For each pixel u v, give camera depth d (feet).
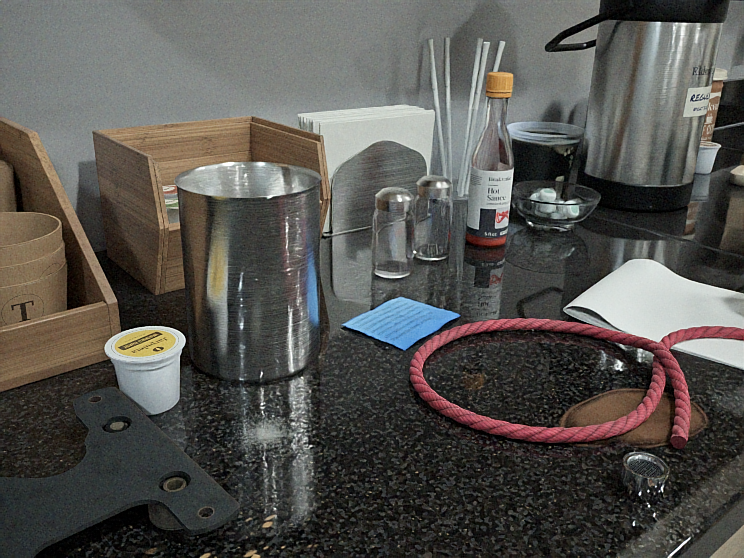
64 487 1.214
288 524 1.243
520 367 1.785
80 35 2.256
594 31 3.964
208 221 1.546
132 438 1.346
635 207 3.074
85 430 1.491
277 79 2.762
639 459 1.360
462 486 1.350
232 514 1.170
